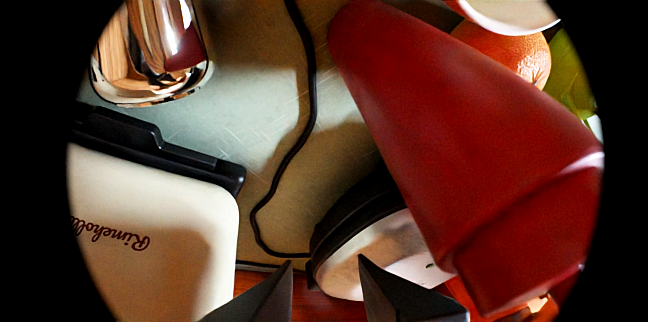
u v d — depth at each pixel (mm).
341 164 257
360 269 132
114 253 109
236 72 168
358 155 252
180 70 102
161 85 100
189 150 186
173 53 97
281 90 185
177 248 133
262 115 197
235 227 180
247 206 277
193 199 161
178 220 145
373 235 206
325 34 162
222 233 161
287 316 114
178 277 122
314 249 270
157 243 128
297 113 202
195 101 176
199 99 176
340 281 242
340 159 251
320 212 314
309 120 205
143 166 158
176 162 178
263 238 333
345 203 241
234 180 203
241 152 220
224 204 177
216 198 174
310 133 214
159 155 172
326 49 169
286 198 280
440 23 169
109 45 81
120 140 157
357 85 104
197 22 105
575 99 168
